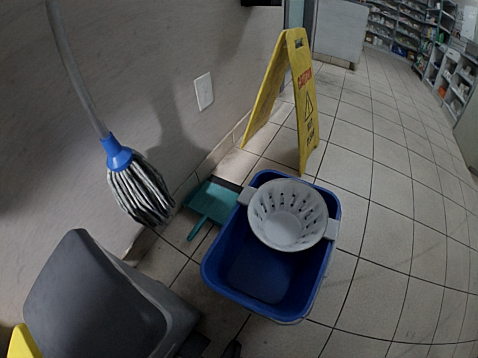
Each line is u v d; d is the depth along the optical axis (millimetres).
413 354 264
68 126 283
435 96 1662
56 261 210
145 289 298
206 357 418
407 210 714
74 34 202
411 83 1890
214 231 732
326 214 480
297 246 454
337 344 411
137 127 465
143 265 635
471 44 675
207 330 487
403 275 523
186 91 578
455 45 1080
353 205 768
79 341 128
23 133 186
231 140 992
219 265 520
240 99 921
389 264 570
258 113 874
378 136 1072
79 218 368
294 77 600
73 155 316
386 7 2299
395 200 759
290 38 524
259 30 791
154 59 414
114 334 154
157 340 174
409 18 2113
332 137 1064
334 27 1603
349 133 1088
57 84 223
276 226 582
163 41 408
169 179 674
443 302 363
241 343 455
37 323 114
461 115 1026
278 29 964
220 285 452
